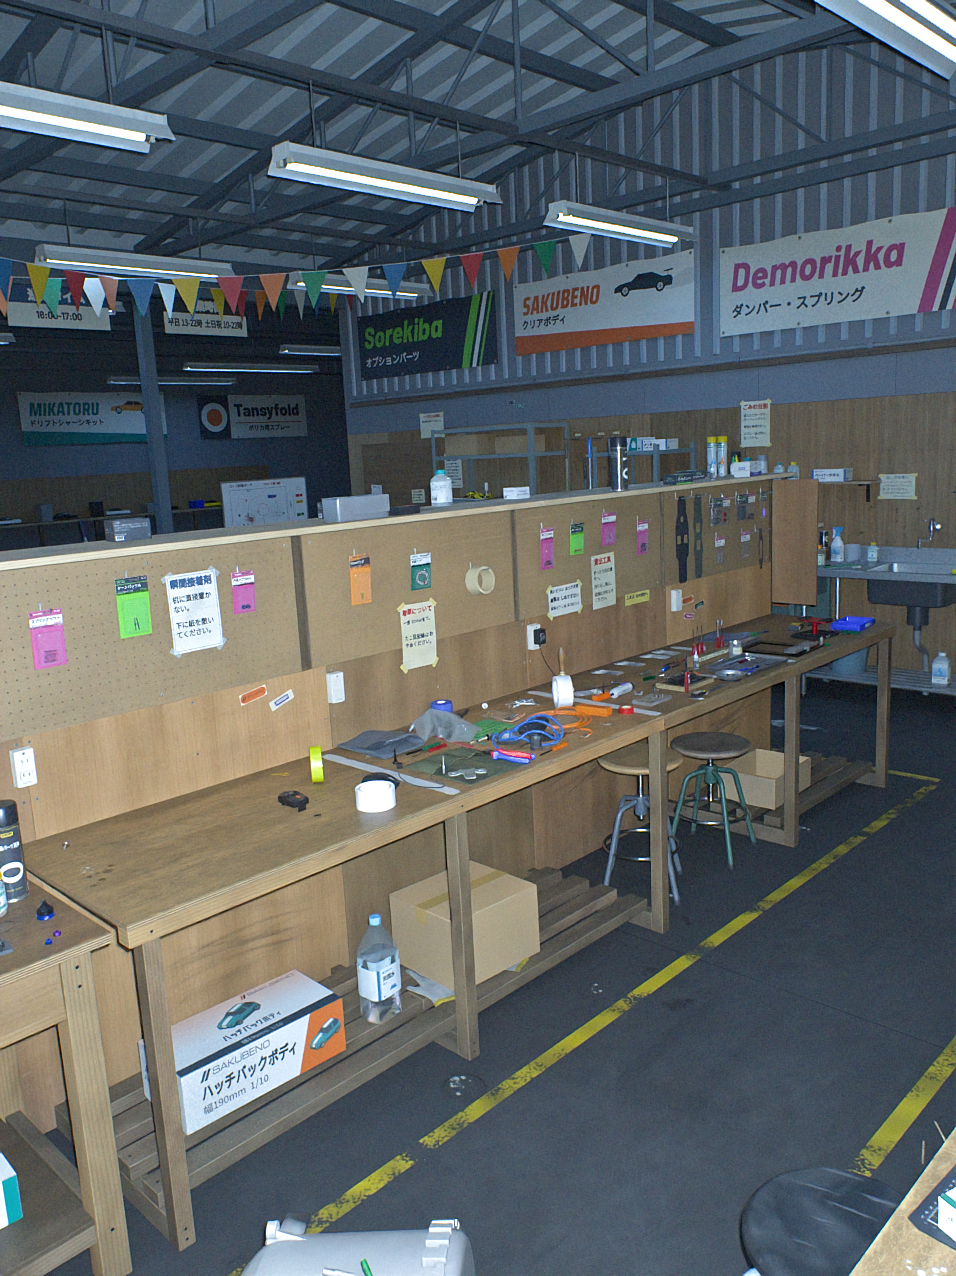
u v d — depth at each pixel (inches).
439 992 114.61
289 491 360.27
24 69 200.98
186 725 107.13
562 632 151.02
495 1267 80.95
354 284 260.75
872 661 254.95
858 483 243.28
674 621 172.50
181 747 106.95
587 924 129.19
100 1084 78.78
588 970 125.59
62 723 97.45
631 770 138.88
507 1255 82.08
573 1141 95.05
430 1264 55.36
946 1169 47.93
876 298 237.85
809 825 167.92
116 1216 80.88
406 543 127.01
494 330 322.47
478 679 138.85
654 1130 95.98
